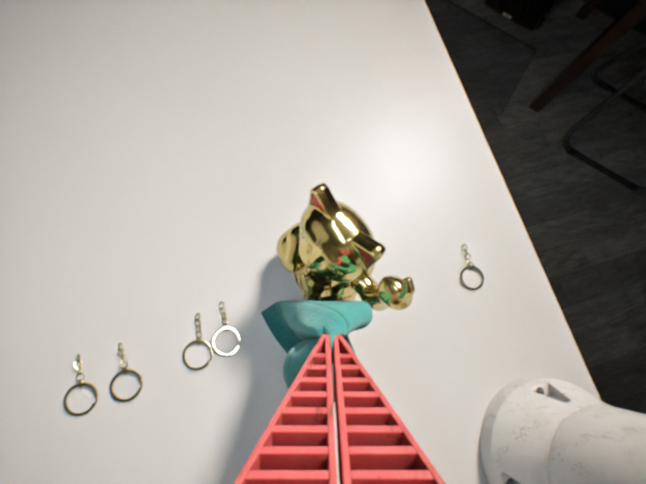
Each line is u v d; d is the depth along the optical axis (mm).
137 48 424
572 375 363
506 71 1430
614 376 1092
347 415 135
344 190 398
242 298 348
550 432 278
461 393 345
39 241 343
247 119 411
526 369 359
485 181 423
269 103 422
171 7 449
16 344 313
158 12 444
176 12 447
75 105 391
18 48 405
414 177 414
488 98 1376
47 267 336
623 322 1151
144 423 306
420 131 435
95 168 372
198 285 347
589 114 1185
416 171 416
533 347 367
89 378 312
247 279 355
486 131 1325
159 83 413
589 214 1264
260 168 394
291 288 357
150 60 421
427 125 439
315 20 470
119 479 292
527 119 1366
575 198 1279
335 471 110
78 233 349
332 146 414
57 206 355
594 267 1201
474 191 417
